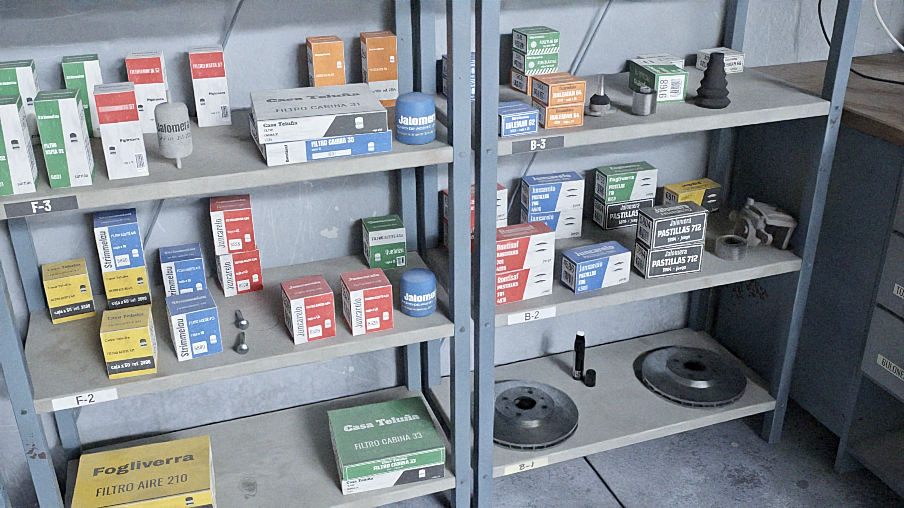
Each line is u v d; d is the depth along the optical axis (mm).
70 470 1986
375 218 2029
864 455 2067
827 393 2146
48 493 1626
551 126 1716
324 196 2023
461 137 1613
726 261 2030
